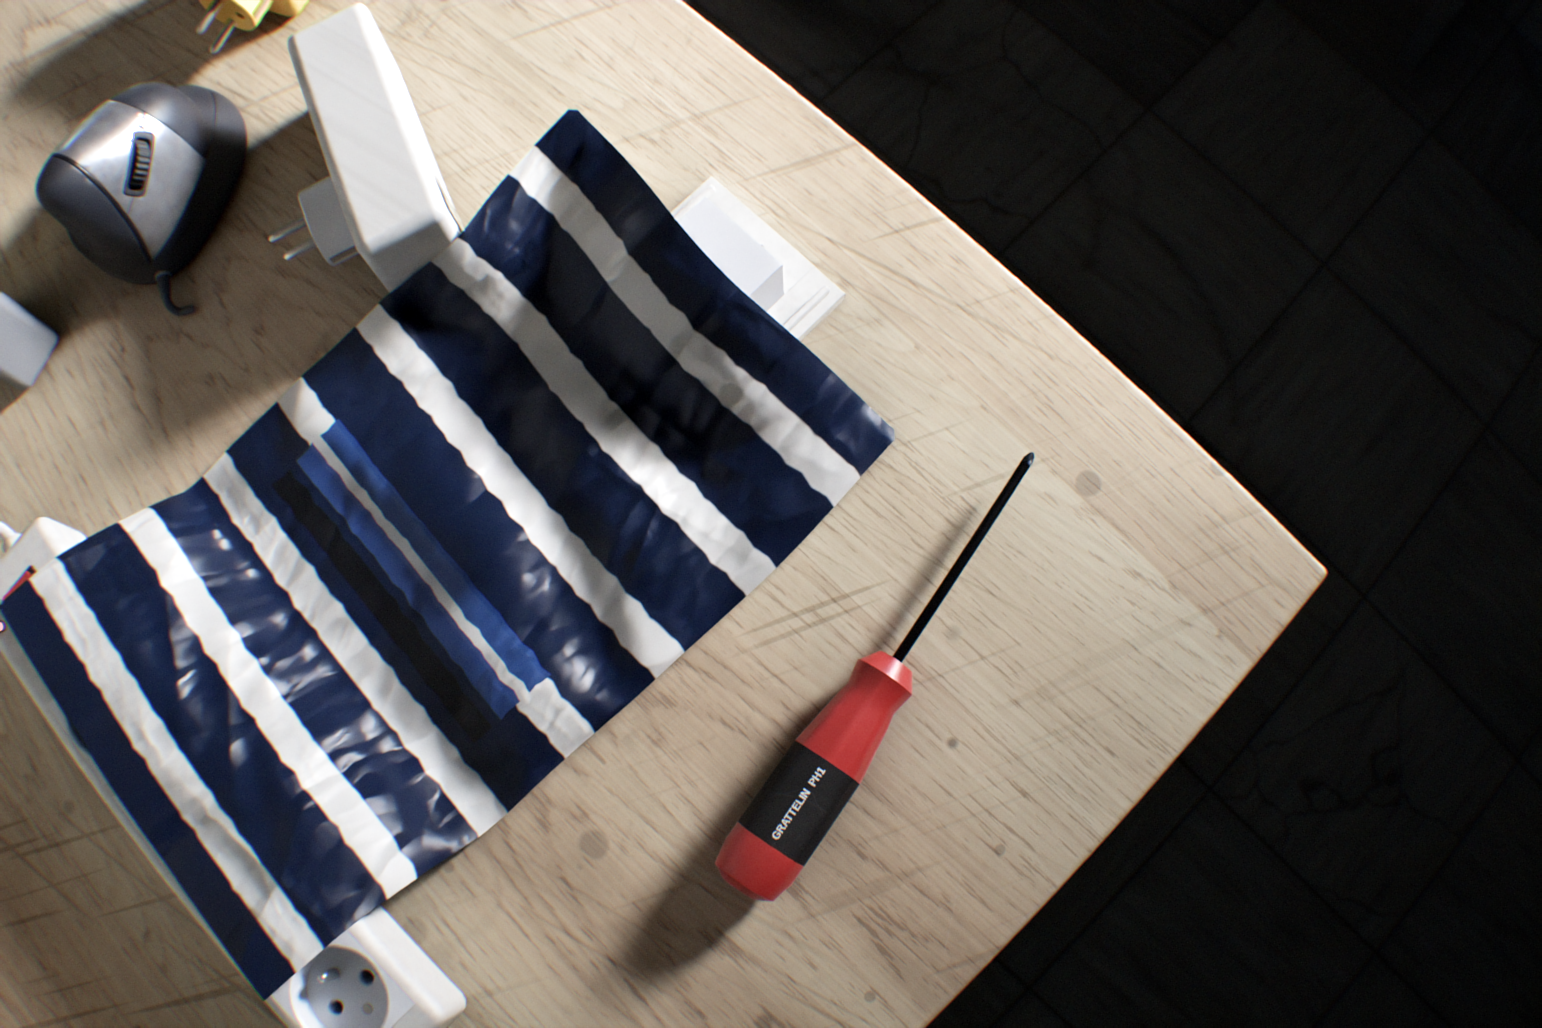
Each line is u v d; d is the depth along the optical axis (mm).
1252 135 1549
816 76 1566
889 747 498
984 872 486
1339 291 1500
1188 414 1464
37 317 543
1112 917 1338
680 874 487
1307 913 1333
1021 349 533
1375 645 1401
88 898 482
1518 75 1581
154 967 476
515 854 489
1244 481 1446
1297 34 1587
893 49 1575
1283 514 1437
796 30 1582
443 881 486
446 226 494
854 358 533
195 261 547
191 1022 471
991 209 1523
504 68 567
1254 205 1526
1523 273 1508
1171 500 519
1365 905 1333
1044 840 489
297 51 502
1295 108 1559
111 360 537
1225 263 1507
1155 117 1553
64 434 529
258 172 557
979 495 520
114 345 538
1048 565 513
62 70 575
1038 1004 1317
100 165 474
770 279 505
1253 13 1593
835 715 477
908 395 529
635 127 558
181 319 541
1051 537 516
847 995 476
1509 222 1525
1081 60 1572
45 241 552
